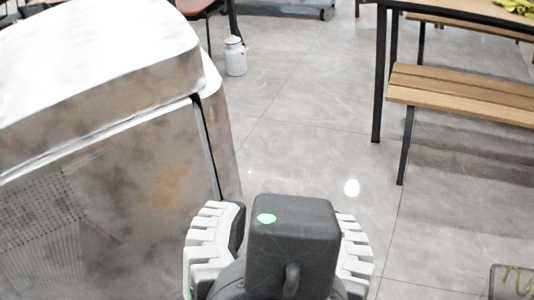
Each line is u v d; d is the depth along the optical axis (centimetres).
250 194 177.0
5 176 60.6
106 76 63.4
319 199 11.7
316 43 286.8
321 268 9.8
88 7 100.7
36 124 59.8
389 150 190.1
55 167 64.3
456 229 149.1
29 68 72.8
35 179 63.1
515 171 168.8
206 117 75.6
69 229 72.2
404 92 147.9
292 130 209.2
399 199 165.6
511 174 167.8
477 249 139.9
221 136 80.2
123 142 69.2
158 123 71.0
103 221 75.6
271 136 207.0
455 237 146.2
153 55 67.3
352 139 199.1
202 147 78.9
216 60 280.0
